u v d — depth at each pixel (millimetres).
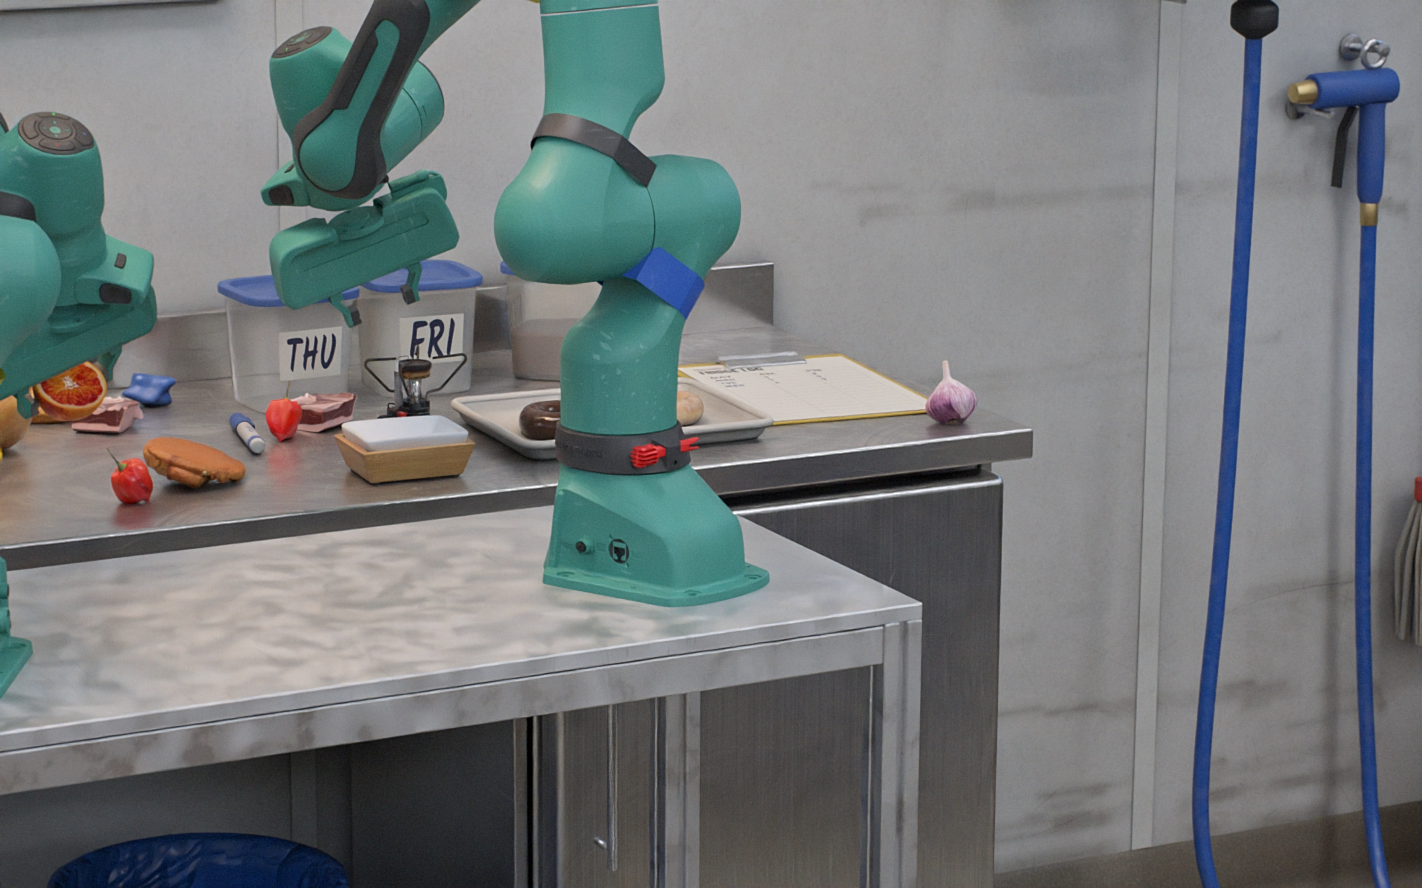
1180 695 5126
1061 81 4833
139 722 3112
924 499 4127
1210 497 5079
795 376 4385
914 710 3473
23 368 3621
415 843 4331
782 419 4168
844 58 4682
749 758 4094
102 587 3486
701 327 4647
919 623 3455
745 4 4604
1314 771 5260
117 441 4065
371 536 3672
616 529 3477
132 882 4232
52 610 3409
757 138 4650
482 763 4125
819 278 4732
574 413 3499
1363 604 5144
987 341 4865
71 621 3375
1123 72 4873
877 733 3472
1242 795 5211
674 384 3512
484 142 4484
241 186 4357
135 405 4112
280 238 3928
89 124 4258
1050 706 5031
